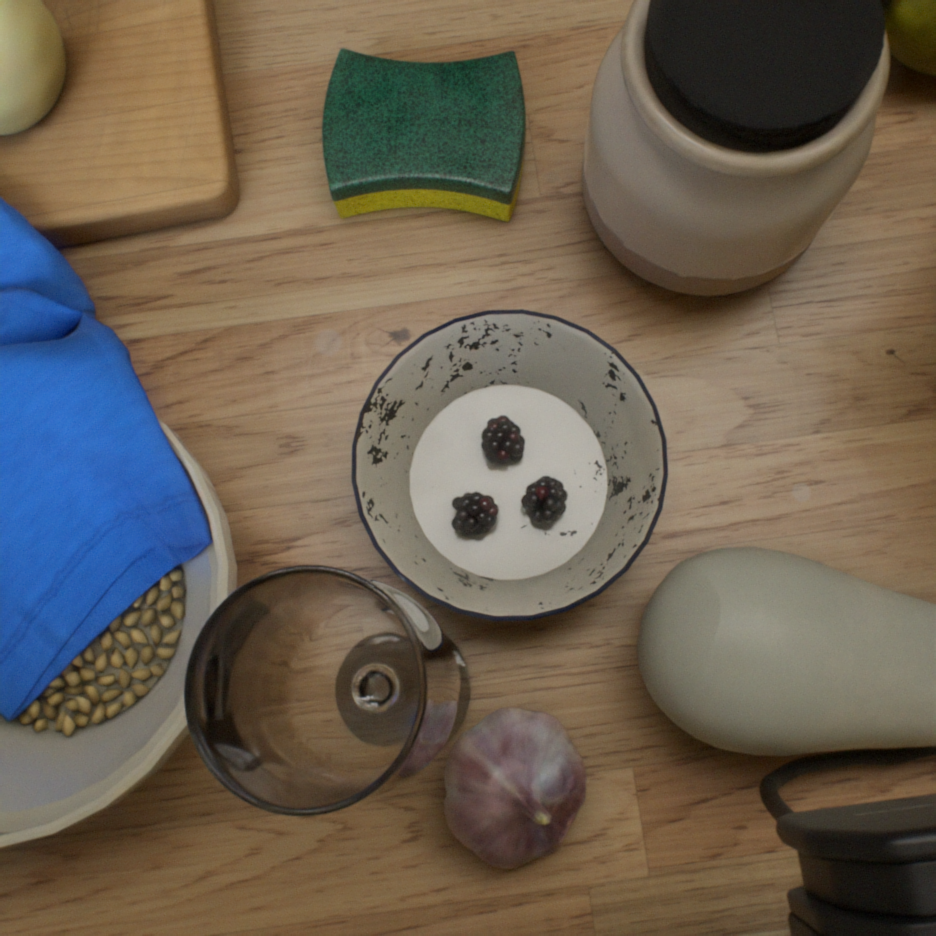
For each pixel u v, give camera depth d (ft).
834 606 1.196
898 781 1.370
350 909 1.355
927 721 1.224
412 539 1.396
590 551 1.401
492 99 1.500
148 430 1.231
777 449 1.470
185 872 1.370
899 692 1.201
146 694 1.400
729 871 1.352
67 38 1.561
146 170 1.511
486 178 1.474
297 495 1.475
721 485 1.461
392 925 1.349
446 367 1.423
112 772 1.208
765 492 1.457
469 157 1.482
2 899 1.369
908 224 1.537
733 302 1.519
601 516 1.438
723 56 1.143
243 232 1.564
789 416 1.480
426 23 1.631
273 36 1.634
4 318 1.361
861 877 0.673
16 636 1.376
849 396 1.484
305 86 1.613
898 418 1.475
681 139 1.173
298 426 1.497
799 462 1.465
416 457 1.465
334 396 1.505
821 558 1.435
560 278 1.534
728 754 1.383
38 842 1.383
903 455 1.463
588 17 1.626
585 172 1.436
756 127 1.124
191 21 1.562
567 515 1.441
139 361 1.524
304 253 1.554
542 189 1.565
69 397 1.244
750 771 1.378
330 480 1.478
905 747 1.350
